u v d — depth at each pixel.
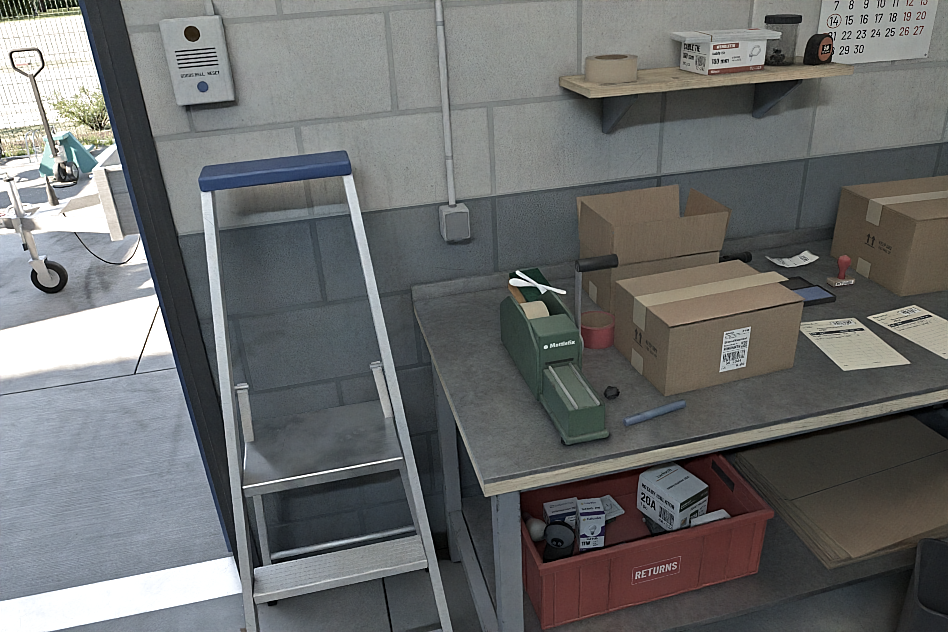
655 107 1.792
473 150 1.729
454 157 1.726
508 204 1.811
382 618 2.024
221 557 2.266
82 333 3.760
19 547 2.344
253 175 1.442
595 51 1.695
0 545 2.356
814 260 1.903
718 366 1.397
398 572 1.599
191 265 1.687
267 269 1.735
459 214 1.729
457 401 1.415
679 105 1.804
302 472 1.541
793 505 1.950
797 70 1.619
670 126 1.823
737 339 1.381
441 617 1.629
